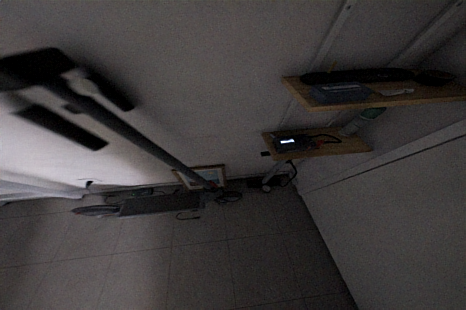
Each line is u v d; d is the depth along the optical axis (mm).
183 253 828
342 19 249
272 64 319
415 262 431
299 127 567
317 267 780
